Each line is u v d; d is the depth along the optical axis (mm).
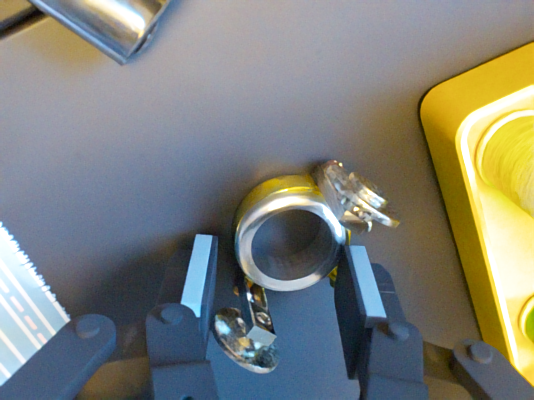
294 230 183
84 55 148
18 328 180
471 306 210
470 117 144
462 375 126
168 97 156
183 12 147
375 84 165
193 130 162
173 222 174
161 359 119
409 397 109
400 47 161
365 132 171
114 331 126
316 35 156
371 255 192
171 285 152
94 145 159
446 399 130
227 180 171
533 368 223
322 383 215
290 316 198
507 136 165
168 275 156
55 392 109
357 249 170
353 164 175
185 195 171
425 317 209
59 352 119
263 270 173
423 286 202
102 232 172
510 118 170
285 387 213
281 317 198
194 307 140
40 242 170
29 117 153
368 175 178
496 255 198
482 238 162
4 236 165
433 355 135
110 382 126
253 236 165
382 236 189
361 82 164
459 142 146
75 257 174
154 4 132
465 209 163
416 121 173
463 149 147
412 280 200
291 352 206
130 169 164
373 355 126
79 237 171
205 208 174
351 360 148
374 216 138
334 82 163
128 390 129
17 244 168
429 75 166
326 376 214
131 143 161
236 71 156
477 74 160
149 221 172
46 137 156
